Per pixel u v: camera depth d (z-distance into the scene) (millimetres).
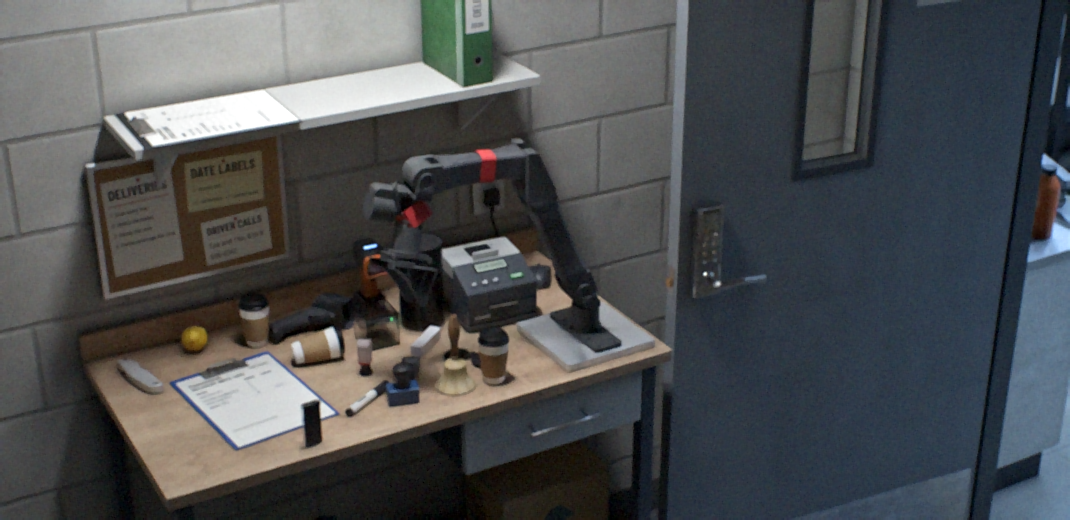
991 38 3350
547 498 3492
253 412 2960
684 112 3083
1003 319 3777
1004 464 4261
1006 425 4199
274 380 3076
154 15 2985
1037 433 4289
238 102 3064
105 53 2962
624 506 4163
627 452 4099
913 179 3414
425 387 3058
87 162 3024
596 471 3542
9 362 3093
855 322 3509
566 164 3639
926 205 3461
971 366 3730
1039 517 4191
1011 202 3571
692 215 3192
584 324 3201
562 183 3654
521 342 3234
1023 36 3387
